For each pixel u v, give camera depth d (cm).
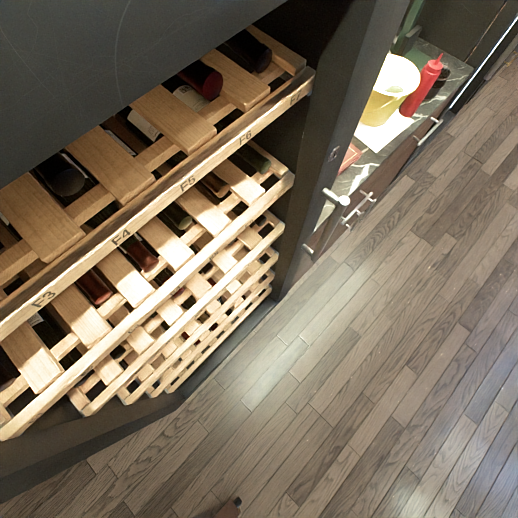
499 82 242.0
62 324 75.5
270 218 86.9
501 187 205.9
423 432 152.3
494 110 231.2
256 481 144.1
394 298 177.1
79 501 140.7
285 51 41.7
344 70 34.9
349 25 30.9
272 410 155.2
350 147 99.6
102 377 71.2
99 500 140.9
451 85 113.0
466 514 140.5
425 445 150.2
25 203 32.6
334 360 164.4
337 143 48.1
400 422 153.8
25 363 49.5
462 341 168.6
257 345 166.8
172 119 37.1
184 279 55.8
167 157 38.2
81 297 53.5
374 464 147.1
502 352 166.7
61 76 12.8
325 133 44.4
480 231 193.6
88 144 35.6
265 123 39.7
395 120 106.2
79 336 51.1
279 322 171.4
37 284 30.0
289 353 165.4
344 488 143.5
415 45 120.8
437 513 140.5
